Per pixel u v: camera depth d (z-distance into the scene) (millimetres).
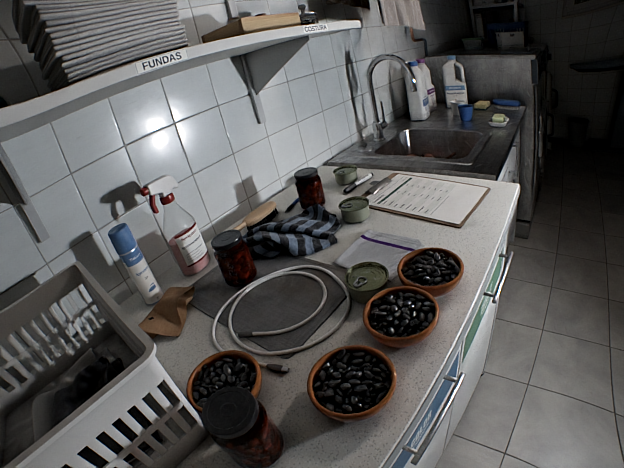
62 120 604
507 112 1471
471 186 880
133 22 453
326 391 411
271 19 684
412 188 947
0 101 392
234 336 590
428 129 1426
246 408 341
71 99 378
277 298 667
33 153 569
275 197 1120
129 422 318
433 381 430
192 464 382
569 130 2962
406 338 457
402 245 722
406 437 383
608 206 1985
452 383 699
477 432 1054
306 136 1232
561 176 2529
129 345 566
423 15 1869
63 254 658
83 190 677
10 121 324
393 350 497
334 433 397
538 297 1529
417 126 1487
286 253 803
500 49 1852
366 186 1036
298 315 612
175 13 508
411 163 1122
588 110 2905
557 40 2765
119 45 447
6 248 552
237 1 885
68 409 461
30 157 565
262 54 897
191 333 628
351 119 1430
